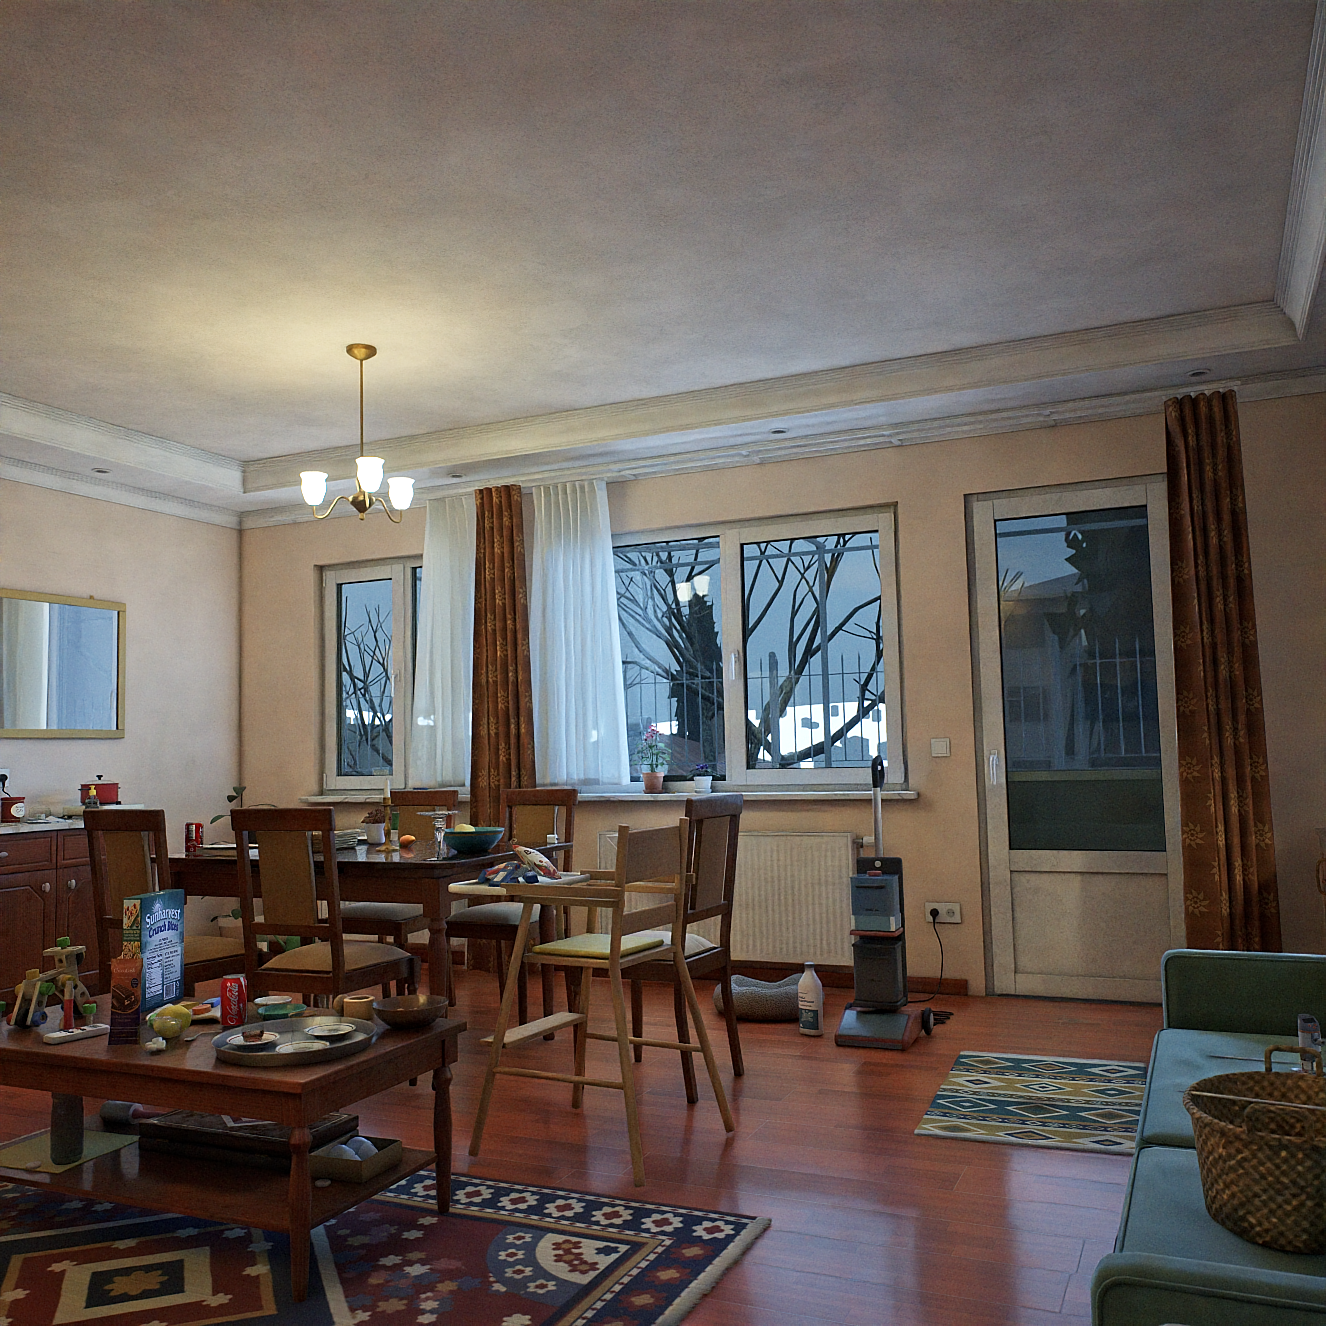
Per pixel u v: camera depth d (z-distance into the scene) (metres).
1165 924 5.056
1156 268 4.197
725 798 4.059
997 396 5.175
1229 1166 1.616
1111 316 4.660
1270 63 2.939
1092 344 4.821
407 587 6.829
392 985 5.890
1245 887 4.613
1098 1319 1.161
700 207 3.644
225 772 7.058
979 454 5.466
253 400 5.482
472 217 3.675
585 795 6.097
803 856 5.558
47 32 2.700
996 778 5.360
